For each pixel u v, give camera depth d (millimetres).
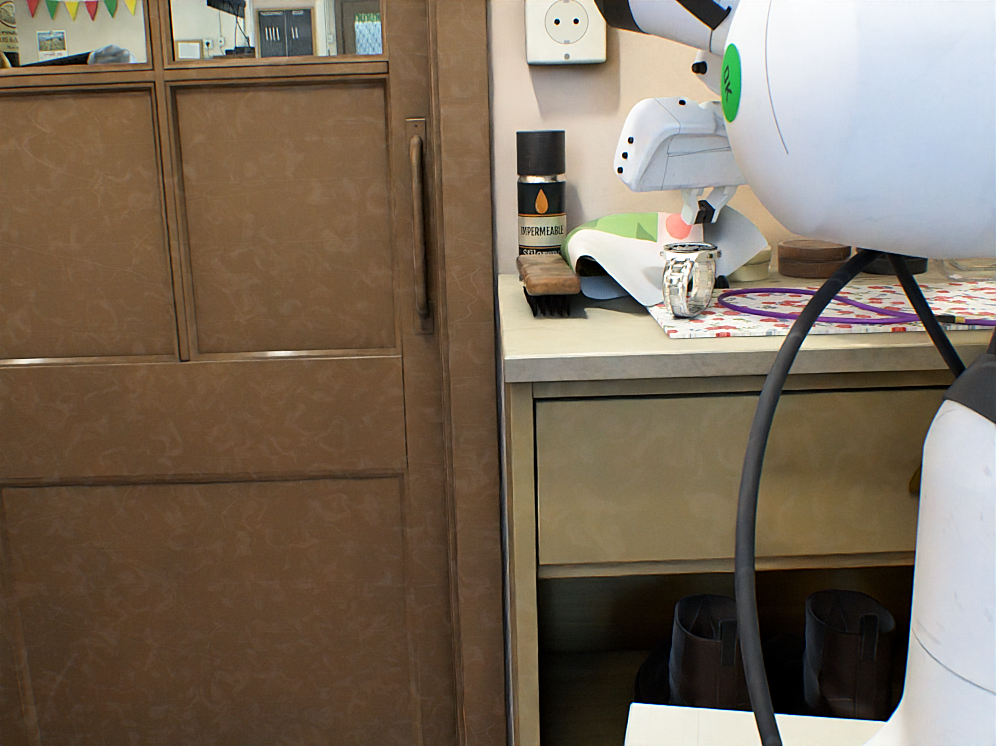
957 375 404
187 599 1534
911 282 392
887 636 947
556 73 1155
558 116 1165
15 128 1384
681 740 558
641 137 929
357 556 1522
